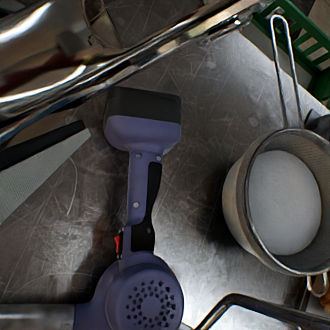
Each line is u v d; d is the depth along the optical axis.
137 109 0.349
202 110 0.462
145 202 0.347
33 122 0.066
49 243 0.360
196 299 0.413
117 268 0.337
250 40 1.087
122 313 0.290
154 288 0.306
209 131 0.461
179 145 0.440
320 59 1.125
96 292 0.333
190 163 0.441
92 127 0.399
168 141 0.359
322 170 0.443
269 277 0.458
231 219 0.396
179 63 0.461
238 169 0.374
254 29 1.102
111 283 0.323
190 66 0.467
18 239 0.349
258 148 0.371
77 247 0.370
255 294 0.445
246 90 0.498
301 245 0.417
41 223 0.360
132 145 0.363
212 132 0.463
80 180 0.384
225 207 0.408
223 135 0.469
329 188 0.443
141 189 0.348
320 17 1.877
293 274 0.378
